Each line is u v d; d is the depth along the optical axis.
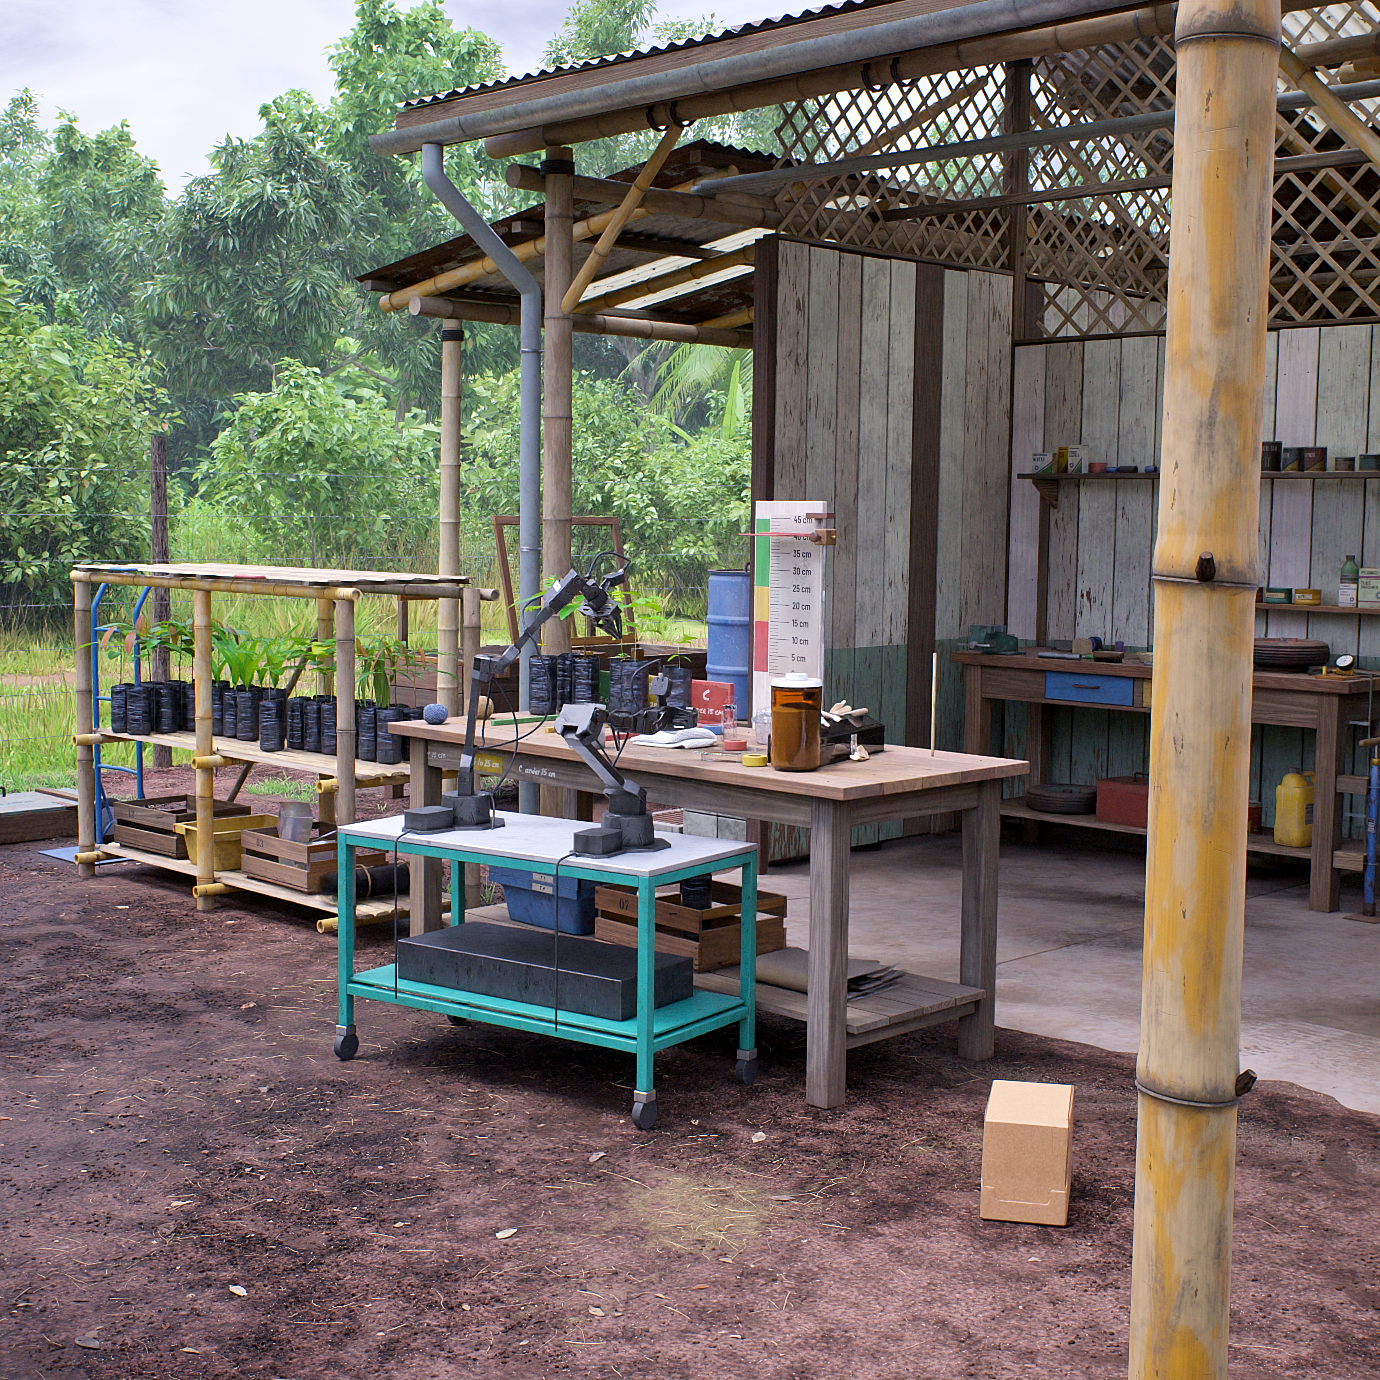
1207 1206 1.827
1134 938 6.686
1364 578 7.433
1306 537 7.761
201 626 6.873
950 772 4.880
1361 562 7.612
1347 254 10.672
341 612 6.261
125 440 20.015
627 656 10.610
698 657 10.247
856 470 8.002
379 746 6.648
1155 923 1.827
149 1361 3.289
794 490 7.742
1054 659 7.917
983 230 8.539
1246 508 1.769
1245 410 1.759
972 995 5.079
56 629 19.863
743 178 7.165
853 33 5.185
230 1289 3.597
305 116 49.727
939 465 8.397
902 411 8.184
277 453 24.791
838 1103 4.757
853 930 6.758
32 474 19.236
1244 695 1.790
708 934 5.261
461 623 10.174
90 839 7.575
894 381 8.132
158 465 10.584
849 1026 4.761
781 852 7.847
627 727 4.752
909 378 8.201
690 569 27.112
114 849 7.542
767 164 7.682
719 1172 4.276
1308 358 7.712
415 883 5.848
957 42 5.090
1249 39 1.726
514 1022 4.765
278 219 44.217
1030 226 8.898
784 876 7.741
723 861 4.764
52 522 18.608
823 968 4.709
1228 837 1.795
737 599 7.913
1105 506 8.409
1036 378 8.621
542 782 5.427
